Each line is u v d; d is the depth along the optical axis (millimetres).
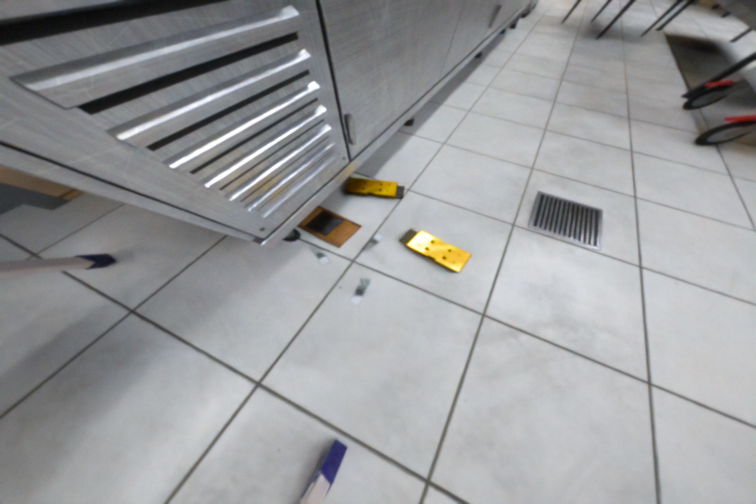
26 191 368
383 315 329
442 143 582
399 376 288
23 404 256
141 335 300
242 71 117
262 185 181
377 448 249
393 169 513
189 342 299
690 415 278
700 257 414
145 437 245
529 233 427
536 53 993
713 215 477
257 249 381
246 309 325
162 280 344
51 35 65
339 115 227
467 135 604
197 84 103
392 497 228
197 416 257
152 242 379
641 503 234
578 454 253
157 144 103
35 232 381
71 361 282
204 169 130
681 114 729
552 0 1650
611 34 1218
